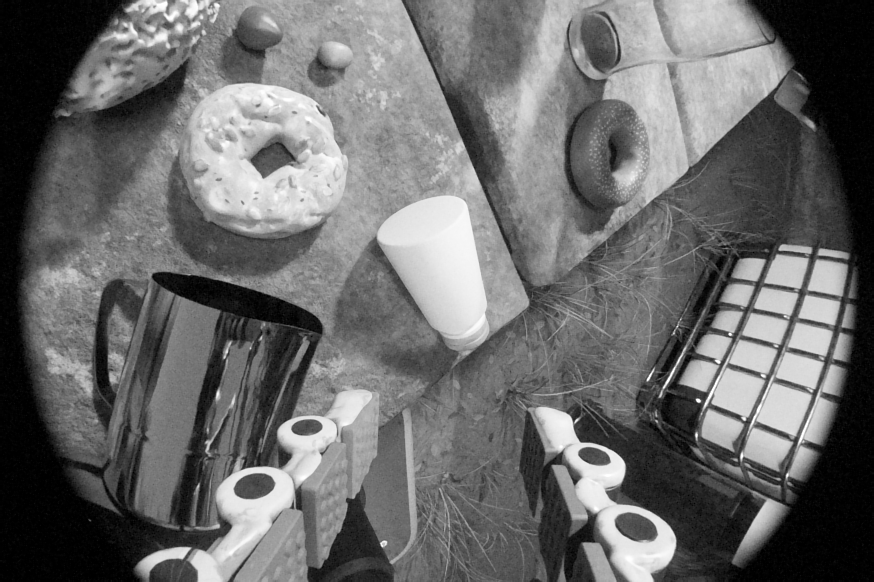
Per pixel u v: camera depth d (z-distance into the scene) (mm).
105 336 185
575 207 352
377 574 582
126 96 147
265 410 163
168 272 181
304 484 71
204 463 146
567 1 309
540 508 92
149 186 190
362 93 239
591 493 72
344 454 86
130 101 177
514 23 286
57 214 167
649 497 1169
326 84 227
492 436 1344
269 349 158
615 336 1616
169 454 140
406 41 247
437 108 267
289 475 73
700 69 433
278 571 53
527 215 327
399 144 257
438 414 1207
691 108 430
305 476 73
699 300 1982
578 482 76
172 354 141
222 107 176
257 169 217
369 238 258
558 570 68
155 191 192
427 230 214
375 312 269
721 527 946
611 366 1641
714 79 454
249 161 202
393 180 260
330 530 78
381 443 844
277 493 66
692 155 457
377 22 235
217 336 144
